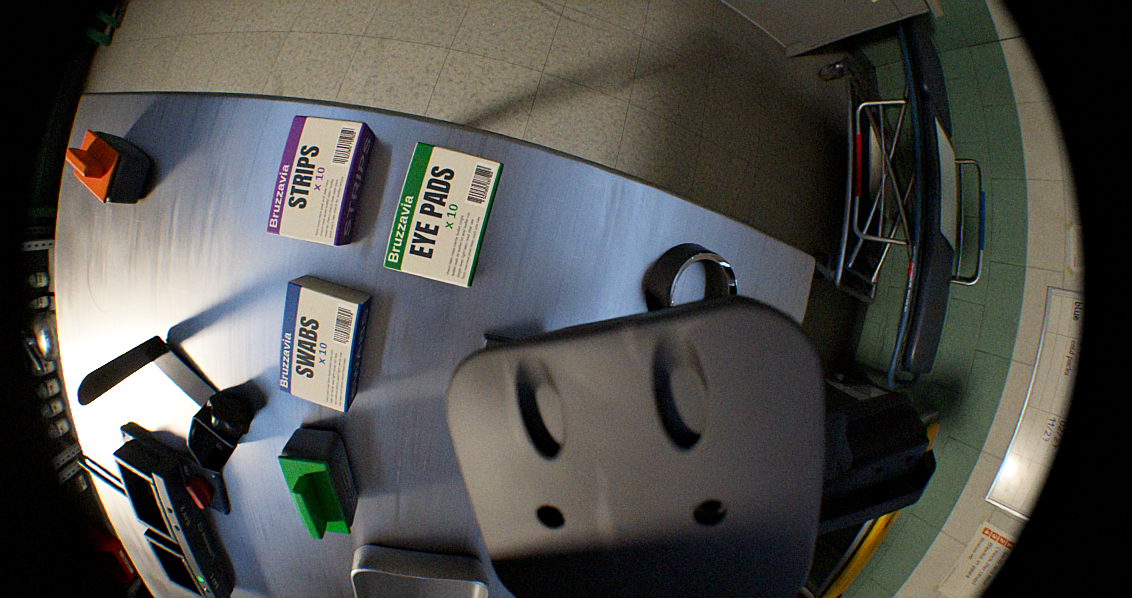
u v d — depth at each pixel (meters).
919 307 0.847
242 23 0.703
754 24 1.235
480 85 1.000
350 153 0.171
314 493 0.168
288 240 0.192
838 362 1.674
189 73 0.665
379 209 0.207
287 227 0.166
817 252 1.400
